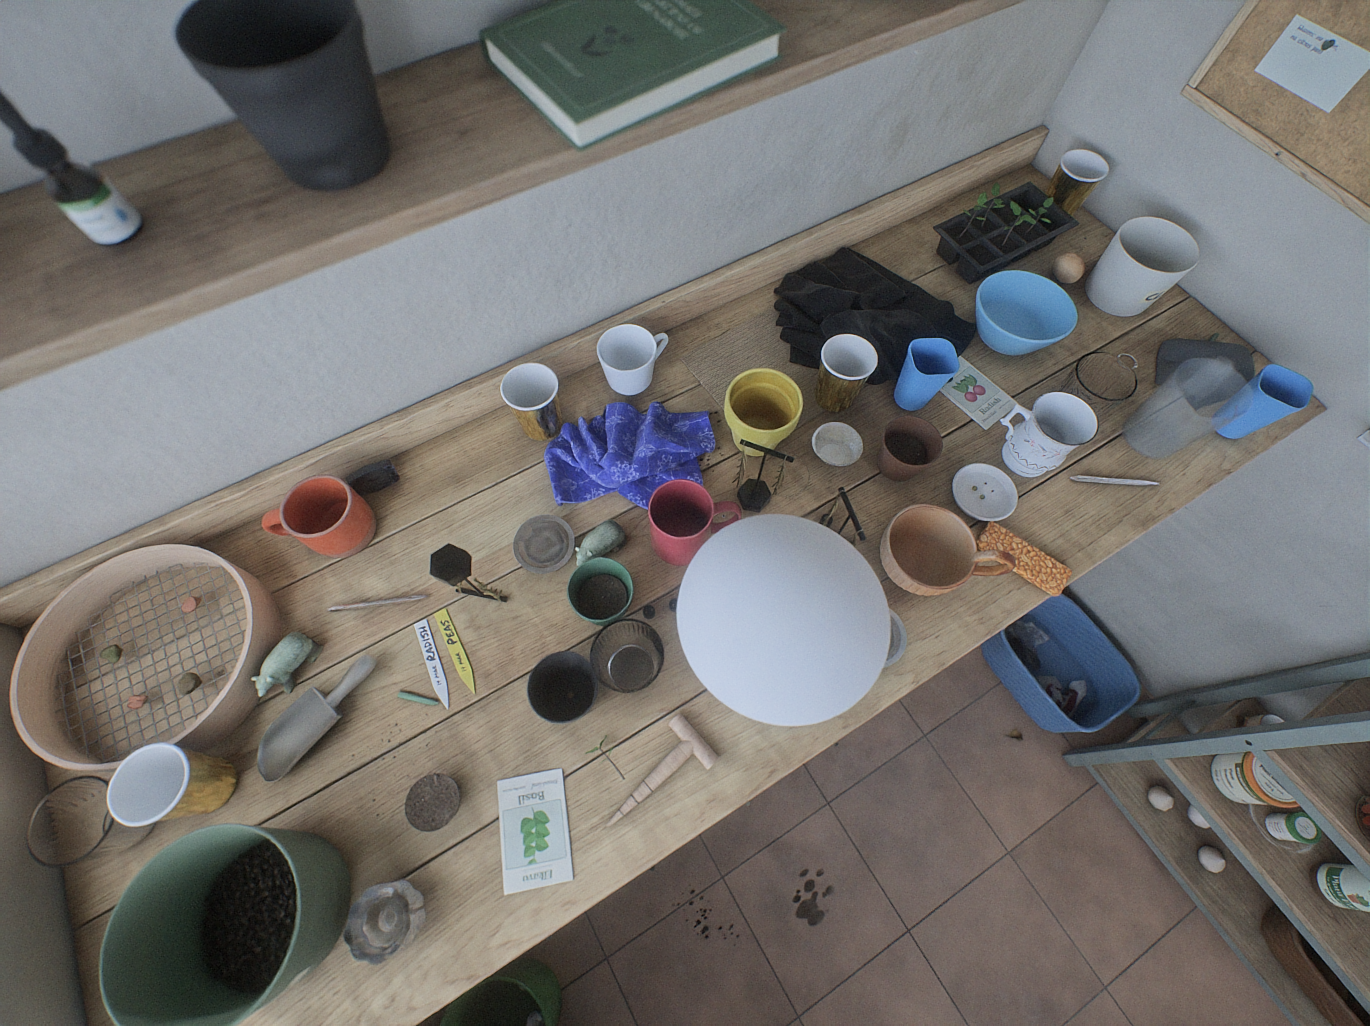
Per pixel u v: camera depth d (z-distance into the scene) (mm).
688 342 993
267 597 796
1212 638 1322
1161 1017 1334
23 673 715
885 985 1352
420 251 688
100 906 669
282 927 649
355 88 420
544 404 827
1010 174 1164
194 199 465
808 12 574
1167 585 1358
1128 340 1004
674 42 512
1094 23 980
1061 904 1418
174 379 658
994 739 1564
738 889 1424
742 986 1349
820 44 554
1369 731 871
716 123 758
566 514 866
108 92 456
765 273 1016
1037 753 1552
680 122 523
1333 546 1040
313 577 824
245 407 731
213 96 489
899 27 566
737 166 830
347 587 819
